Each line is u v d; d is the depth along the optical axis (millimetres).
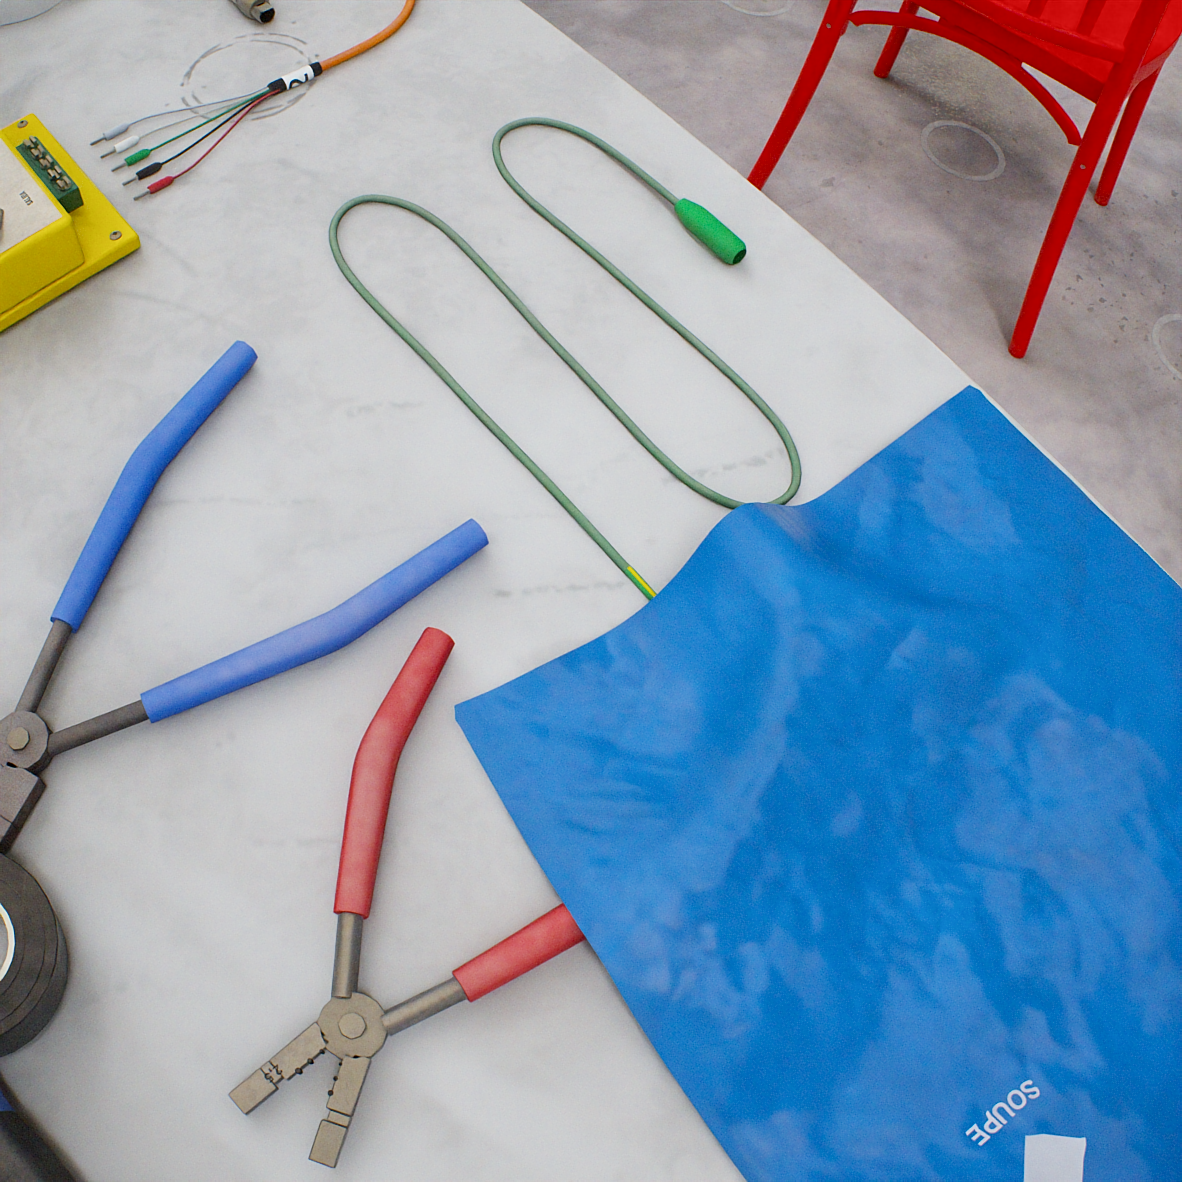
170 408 480
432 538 463
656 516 476
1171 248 1814
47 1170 323
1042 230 1790
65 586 426
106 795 404
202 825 403
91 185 519
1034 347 1670
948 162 1838
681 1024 375
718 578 437
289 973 383
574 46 607
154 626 435
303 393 488
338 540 459
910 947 402
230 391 486
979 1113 377
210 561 450
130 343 493
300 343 500
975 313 1687
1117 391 1650
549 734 428
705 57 1901
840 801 408
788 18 1981
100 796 404
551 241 538
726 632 433
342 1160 357
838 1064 379
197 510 459
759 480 488
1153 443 1613
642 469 485
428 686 425
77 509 455
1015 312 1698
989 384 1627
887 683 424
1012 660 437
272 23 601
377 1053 374
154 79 574
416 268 524
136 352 491
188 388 485
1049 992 398
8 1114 334
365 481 472
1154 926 406
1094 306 1725
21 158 486
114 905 387
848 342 527
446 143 563
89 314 499
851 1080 378
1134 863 416
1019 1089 380
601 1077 378
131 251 511
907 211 1772
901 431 507
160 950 382
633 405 499
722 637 433
